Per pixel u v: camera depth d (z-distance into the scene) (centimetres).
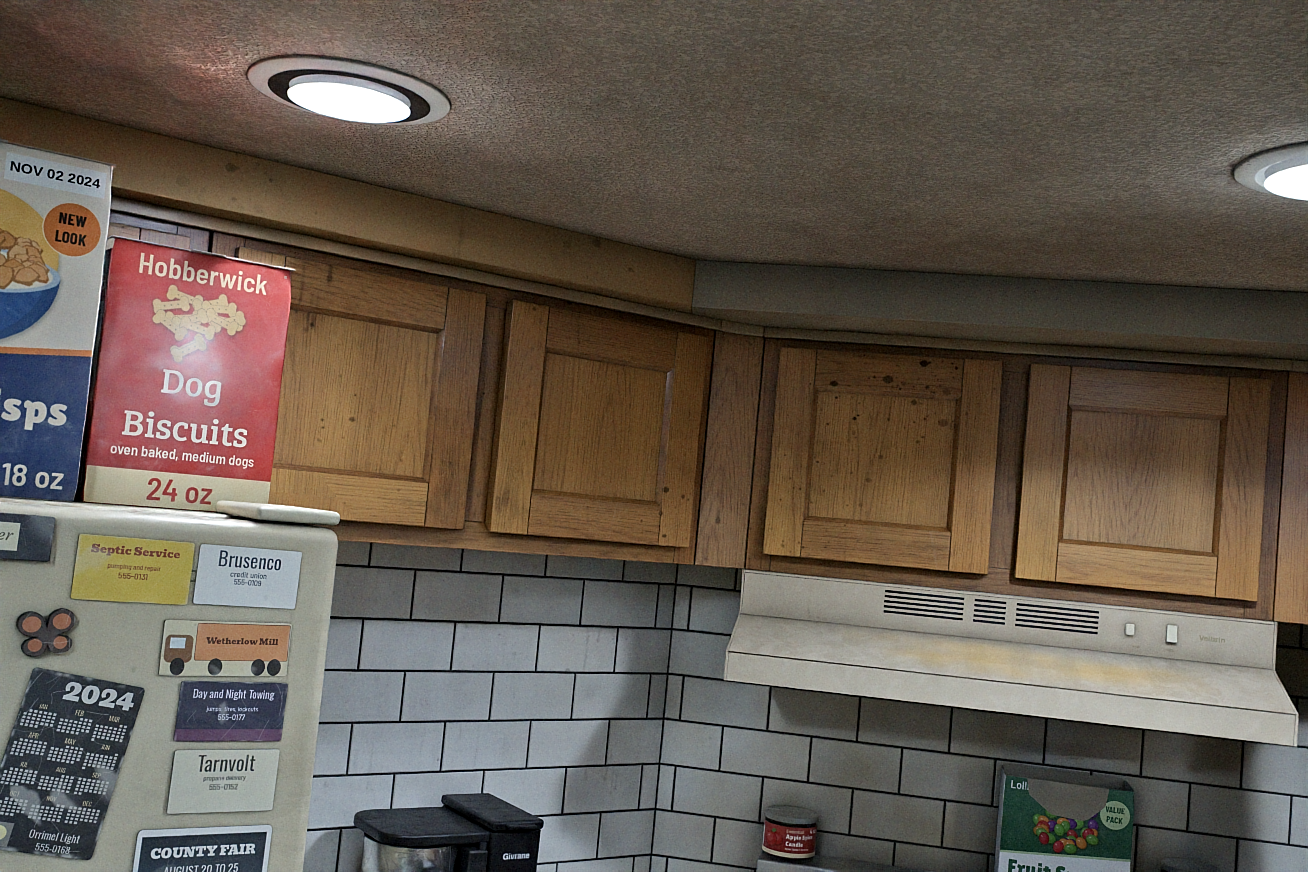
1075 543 190.9
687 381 194.9
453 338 173.2
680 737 230.8
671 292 188.1
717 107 120.2
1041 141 121.5
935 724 223.2
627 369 189.7
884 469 197.1
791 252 179.8
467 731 209.8
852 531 196.6
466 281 176.6
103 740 101.7
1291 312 175.4
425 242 166.4
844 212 154.9
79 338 111.2
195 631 105.6
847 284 186.3
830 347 201.4
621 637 226.5
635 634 228.1
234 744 107.5
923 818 222.4
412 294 169.9
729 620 230.8
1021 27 95.6
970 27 96.5
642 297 185.8
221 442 120.6
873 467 197.4
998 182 136.4
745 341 202.1
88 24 113.7
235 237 159.1
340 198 160.0
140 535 103.3
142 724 103.5
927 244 167.5
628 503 189.0
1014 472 195.1
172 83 128.5
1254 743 214.1
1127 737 217.6
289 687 110.1
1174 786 215.7
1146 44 96.7
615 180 149.8
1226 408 188.5
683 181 147.5
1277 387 189.4
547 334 181.4
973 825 220.9
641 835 228.9
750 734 228.6
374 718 200.9
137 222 152.7
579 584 221.6
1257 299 176.3
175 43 116.5
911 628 193.7
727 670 186.1
